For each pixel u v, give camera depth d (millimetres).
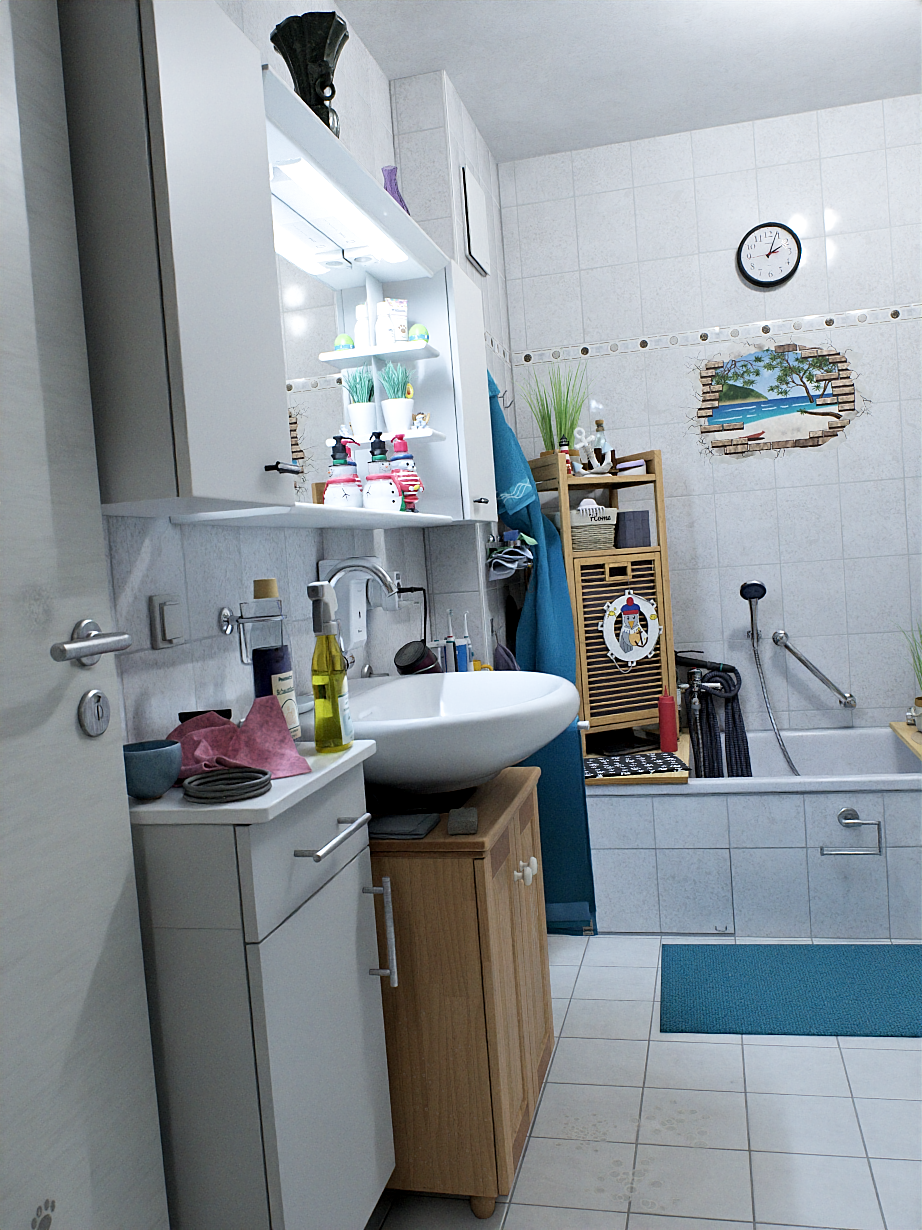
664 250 3480
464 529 2948
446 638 2812
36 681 1034
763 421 3439
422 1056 1700
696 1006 2428
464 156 3071
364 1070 1514
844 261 3345
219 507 1412
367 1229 1705
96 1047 1092
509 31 2688
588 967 2715
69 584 1097
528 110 3182
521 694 2098
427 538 2976
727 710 3465
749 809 2809
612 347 3542
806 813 2774
